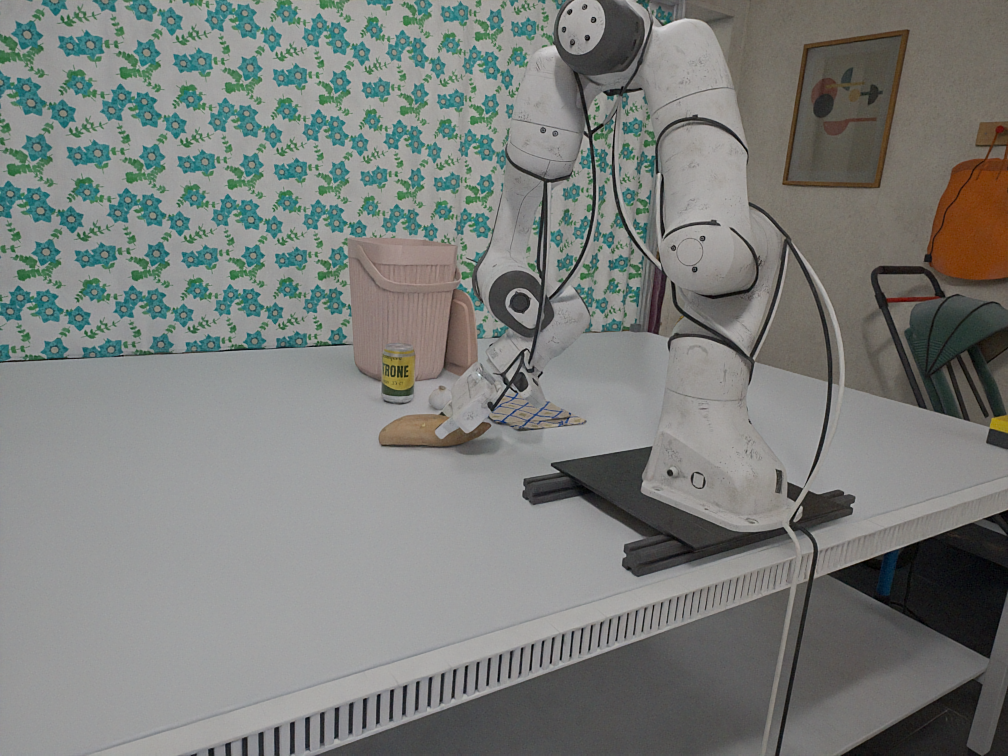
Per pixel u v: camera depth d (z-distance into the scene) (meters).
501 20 1.960
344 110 1.806
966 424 1.595
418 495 1.019
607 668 1.486
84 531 0.851
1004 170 2.533
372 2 1.771
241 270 1.776
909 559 2.372
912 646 1.641
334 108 1.794
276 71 1.703
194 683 0.610
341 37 1.761
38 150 1.498
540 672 0.725
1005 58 2.561
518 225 1.190
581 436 1.326
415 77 1.877
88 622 0.682
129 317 1.660
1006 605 1.545
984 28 2.608
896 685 1.498
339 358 1.788
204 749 0.548
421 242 1.712
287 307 1.853
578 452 1.240
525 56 2.026
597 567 0.853
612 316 2.440
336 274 1.902
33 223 1.521
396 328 1.537
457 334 1.656
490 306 1.123
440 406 1.412
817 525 1.014
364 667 0.647
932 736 1.691
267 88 1.694
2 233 1.497
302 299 1.852
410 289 1.517
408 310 1.543
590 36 0.903
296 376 1.595
